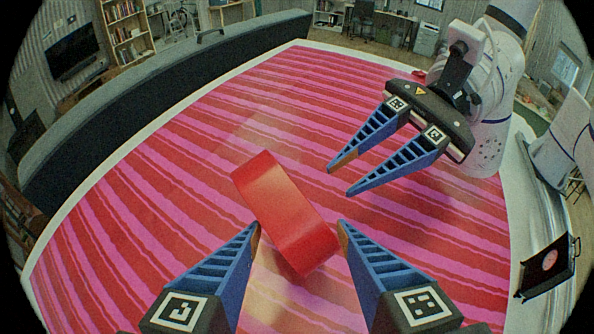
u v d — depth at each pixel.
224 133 0.489
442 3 3.251
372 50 3.705
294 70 0.748
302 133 0.499
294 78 0.698
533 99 2.018
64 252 0.239
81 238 0.272
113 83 0.506
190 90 0.777
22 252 0.522
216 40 0.776
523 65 0.195
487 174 0.304
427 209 0.364
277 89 0.641
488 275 0.264
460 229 0.332
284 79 0.692
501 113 0.225
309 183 0.401
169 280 0.260
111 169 0.399
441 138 0.180
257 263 0.295
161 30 4.984
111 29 1.886
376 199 0.379
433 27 3.391
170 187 0.376
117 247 0.277
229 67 0.922
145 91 0.574
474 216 0.350
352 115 0.559
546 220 0.309
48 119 1.465
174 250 0.295
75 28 1.352
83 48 1.592
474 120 0.205
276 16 1.098
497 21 0.232
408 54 3.818
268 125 0.515
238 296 0.091
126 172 0.396
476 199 0.379
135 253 0.279
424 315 0.055
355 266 0.109
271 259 0.300
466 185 0.406
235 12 3.930
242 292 0.099
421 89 0.208
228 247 0.117
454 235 0.324
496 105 0.195
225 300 0.073
